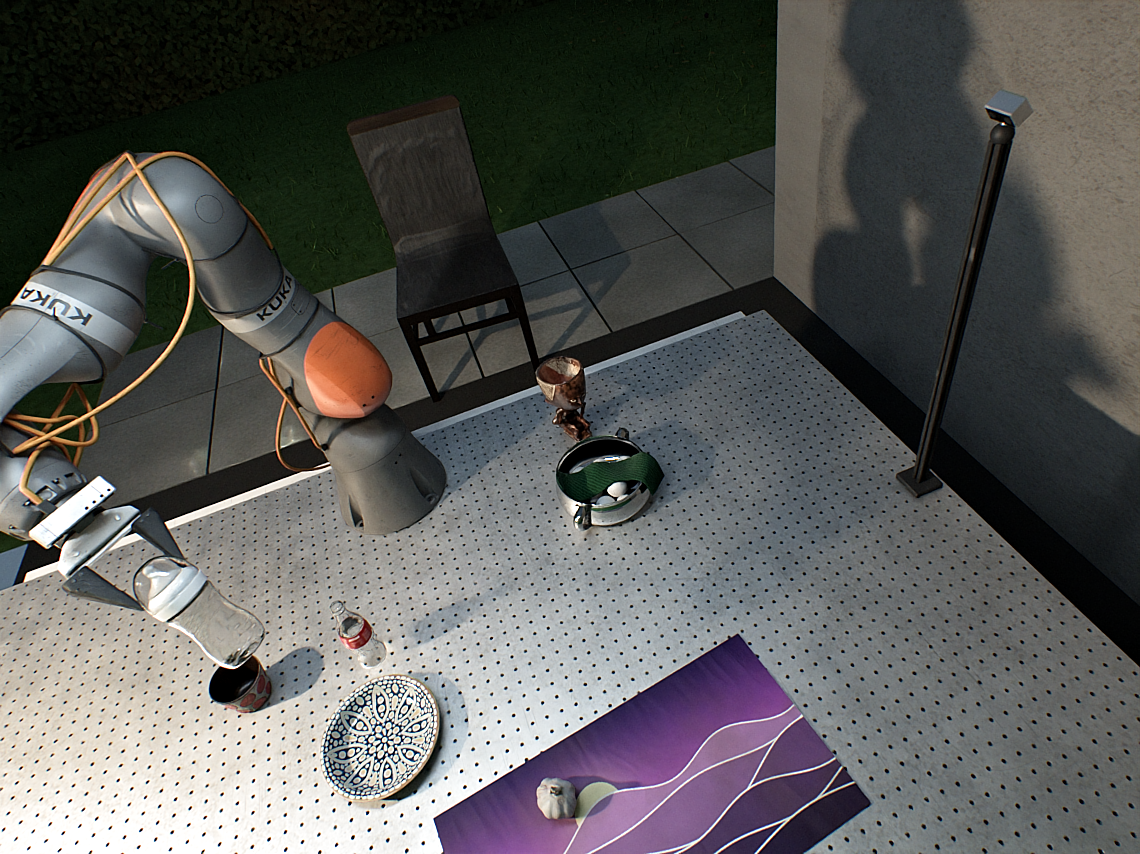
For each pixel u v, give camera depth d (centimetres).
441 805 105.9
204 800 112.5
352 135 268.1
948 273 210.0
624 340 304.8
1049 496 201.8
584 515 133.7
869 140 223.4
